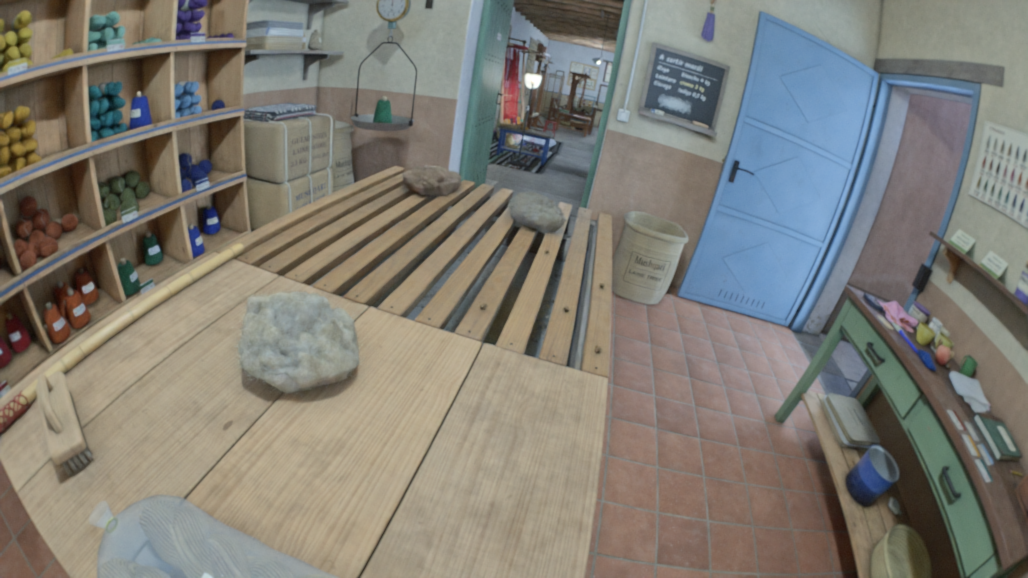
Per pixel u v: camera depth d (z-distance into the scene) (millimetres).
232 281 676
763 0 1705
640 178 2555
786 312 2488
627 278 2481
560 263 1360
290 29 2043
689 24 1974
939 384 690
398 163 3036
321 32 2673
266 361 443
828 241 2148
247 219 2238
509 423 501
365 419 470
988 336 656
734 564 983
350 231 978
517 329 686
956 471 447
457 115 2759
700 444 1500
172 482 321
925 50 983
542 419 513
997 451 362
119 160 1466
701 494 1267
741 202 2255
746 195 2224
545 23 8846
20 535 486
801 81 1764
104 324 492
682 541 1088
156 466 329
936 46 873
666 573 982
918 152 1634
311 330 502
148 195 1692
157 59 1329
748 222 2298
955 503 398
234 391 460
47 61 698
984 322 694
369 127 2241
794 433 1560
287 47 2104
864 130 1719
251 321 503
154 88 1412
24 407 287
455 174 1289
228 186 1964
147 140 1578
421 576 309
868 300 1176
